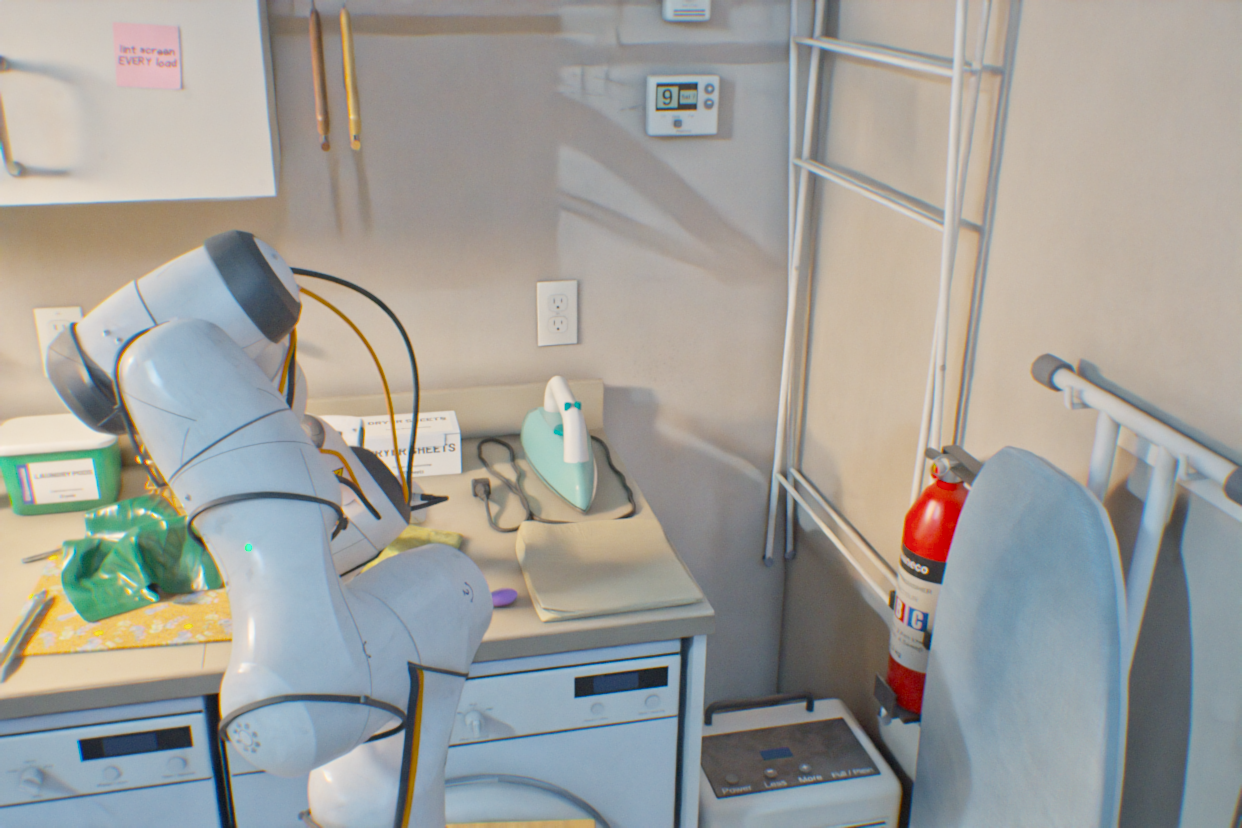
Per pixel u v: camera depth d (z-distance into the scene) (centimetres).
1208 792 125.1
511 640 152.4
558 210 203.1
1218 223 117.1
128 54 150.3
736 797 184.2
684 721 170.5
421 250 200.4
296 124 188.4
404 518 136.6
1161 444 119.9
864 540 203.2
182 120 154.7
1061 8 138.6
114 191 156.0
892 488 191.3
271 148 158.5
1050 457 148.0
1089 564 116.3
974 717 141.7
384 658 90.2
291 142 189.3
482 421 209.7
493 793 162.9
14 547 172.2
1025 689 130.0
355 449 137.8
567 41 193.0
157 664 145.2
